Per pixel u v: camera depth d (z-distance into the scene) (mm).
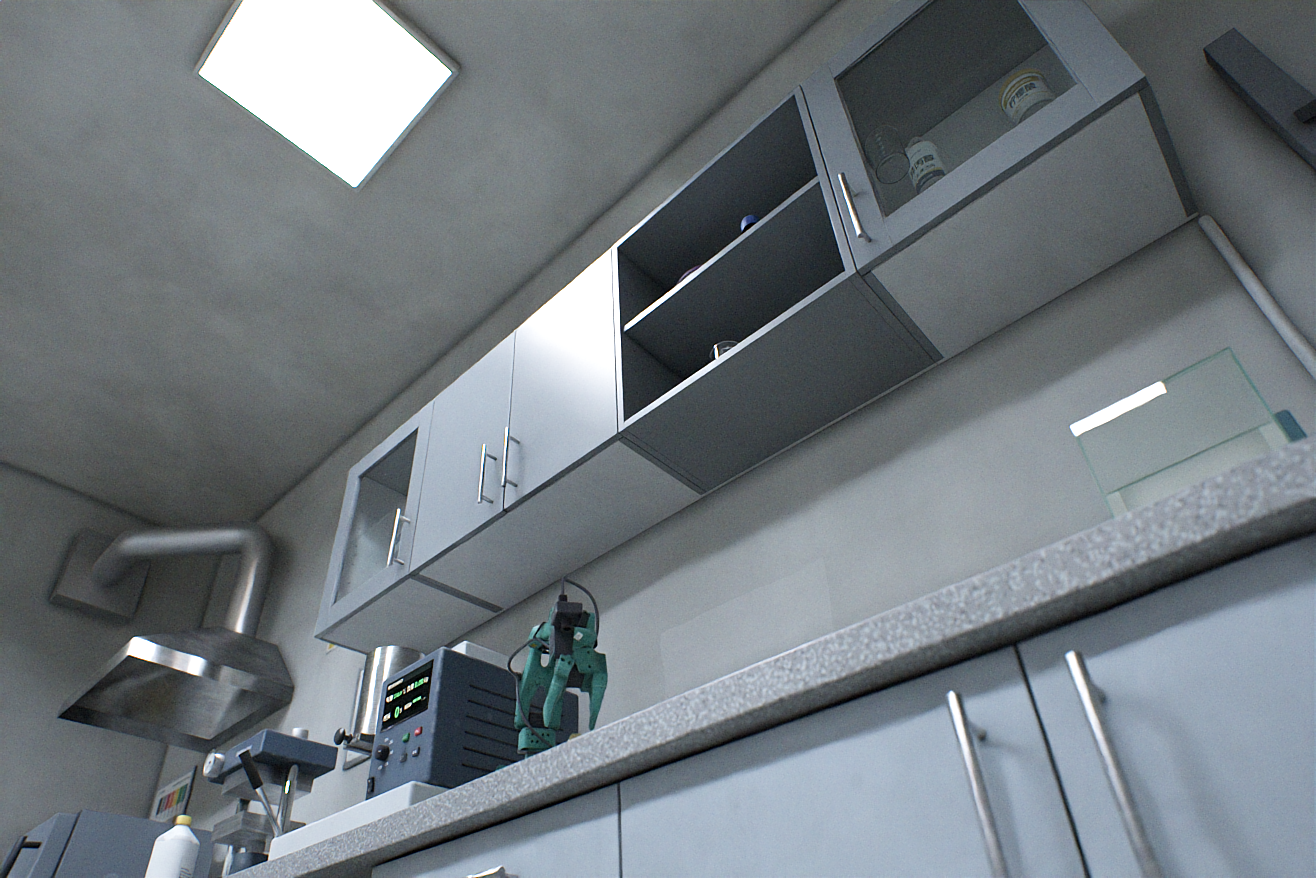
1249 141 1327
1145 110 1178
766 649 1599
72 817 2541
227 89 2459
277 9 2285
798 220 1659
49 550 3848
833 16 2380
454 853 996
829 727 707
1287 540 531
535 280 3102
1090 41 1233
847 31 2297
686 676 1718
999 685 620
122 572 3782
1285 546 524
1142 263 1375
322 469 3924
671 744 782
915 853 611
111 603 3858
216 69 2408
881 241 1378
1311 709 484
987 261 1390
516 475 1929
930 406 1565
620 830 830
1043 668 602
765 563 1691
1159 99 1480
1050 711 586
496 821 965
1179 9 1531
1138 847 478
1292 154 1272
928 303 1458
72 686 3679
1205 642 533
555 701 971
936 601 642
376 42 2378
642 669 1820
